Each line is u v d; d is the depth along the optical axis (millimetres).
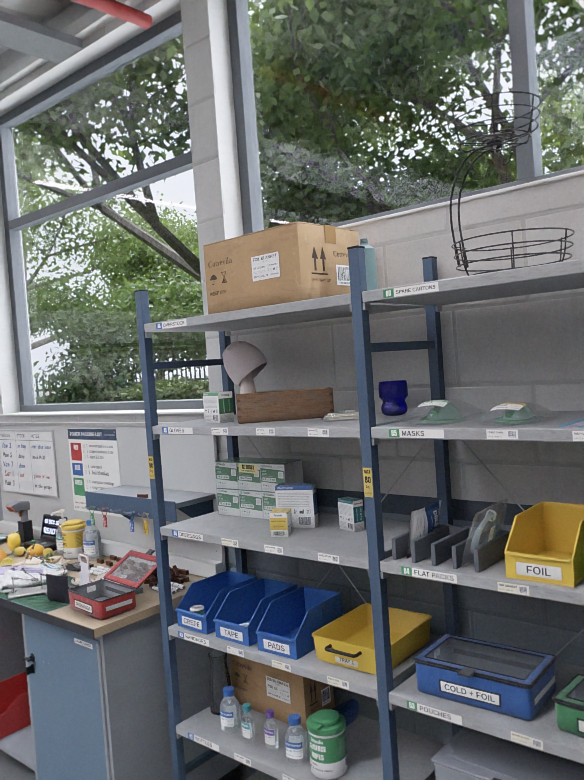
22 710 3068
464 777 1707
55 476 3470
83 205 3450
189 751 2576
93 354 11549
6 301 3905
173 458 2877
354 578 2357
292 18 6155
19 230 3909
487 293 1724
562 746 1487
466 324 2022
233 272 2078
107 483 3193
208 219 2692
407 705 1739
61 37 3020
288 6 6043
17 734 3015
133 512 2728
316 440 2420
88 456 3278
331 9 6332
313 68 6504
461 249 1651
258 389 2584
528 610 1965
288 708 2309
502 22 6280
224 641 2187
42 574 2701
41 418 3610
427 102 8649
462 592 2096
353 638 2125
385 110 8957
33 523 3670
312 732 1997
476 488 2041
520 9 1952
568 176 1796
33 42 3015
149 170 3052
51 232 25660
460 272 2022
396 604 2255
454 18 6560
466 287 1552
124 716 2367
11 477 3772
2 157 3863
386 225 2173
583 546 1523
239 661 2460
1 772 3017
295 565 2529
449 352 2064
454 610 2052
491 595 2035
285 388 2497
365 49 6230
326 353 2365
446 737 2170
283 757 2122
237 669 2471
